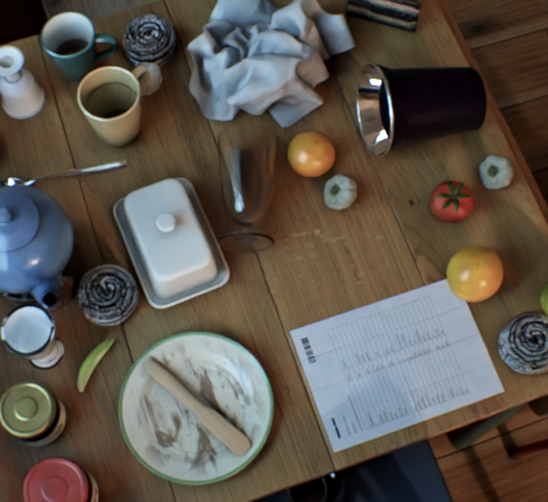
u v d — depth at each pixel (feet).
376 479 4.643
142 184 4.151
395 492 4.620
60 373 3.830
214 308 3.945
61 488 3.385
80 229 4.067
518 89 7.221
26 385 3.560
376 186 4.167
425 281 4.006
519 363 3.791
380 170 4.196
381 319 3.937
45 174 4.162
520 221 4.117
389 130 4.239
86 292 3.800
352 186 4.025
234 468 3.643
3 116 4.268
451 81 3.997
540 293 3.994
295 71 4.056
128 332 3.900
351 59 4.410
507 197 4.159
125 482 3.672
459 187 4.007
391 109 3.862
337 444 3.741
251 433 3.705
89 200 4.118
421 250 4.058
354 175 4.185
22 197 3.482
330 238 4.071
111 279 3.841
